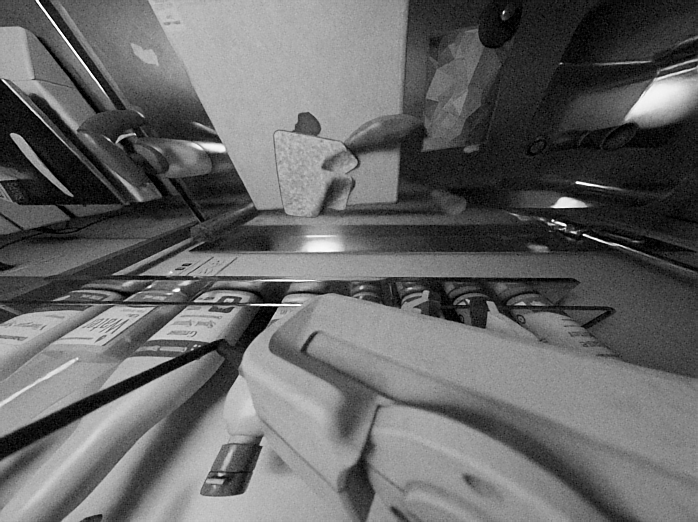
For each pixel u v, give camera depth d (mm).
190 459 162
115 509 139
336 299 119
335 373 64
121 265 382
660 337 260
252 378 59
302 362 67
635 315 295
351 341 80
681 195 458
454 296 265
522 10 274
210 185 469
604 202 525
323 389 50
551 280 242
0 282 302
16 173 365
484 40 289
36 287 285
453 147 396
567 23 281
